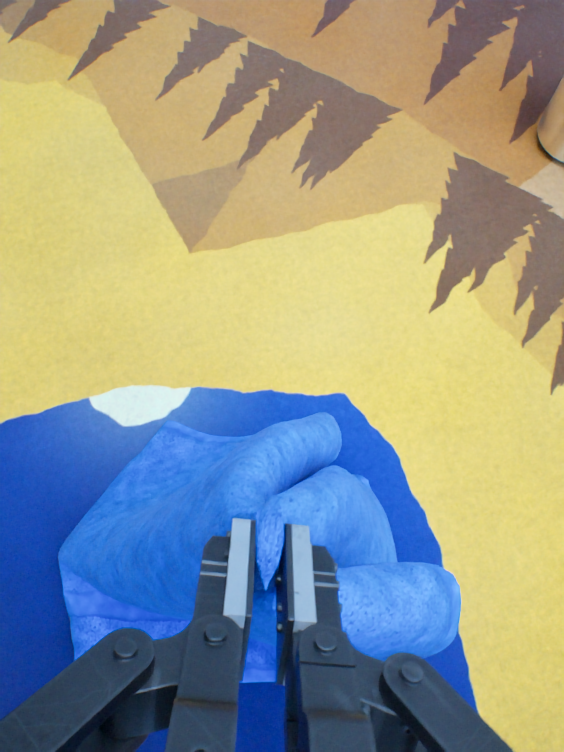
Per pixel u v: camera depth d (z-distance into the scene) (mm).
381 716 133
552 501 461
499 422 482
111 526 384
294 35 621
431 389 491
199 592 155
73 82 602
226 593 150
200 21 628
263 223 546
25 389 495
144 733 135
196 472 432
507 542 452
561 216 547
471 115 586
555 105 530
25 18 631
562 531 453
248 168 567
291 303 518
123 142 577
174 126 583
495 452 475
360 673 140
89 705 119
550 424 482
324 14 631
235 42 618
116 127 583
